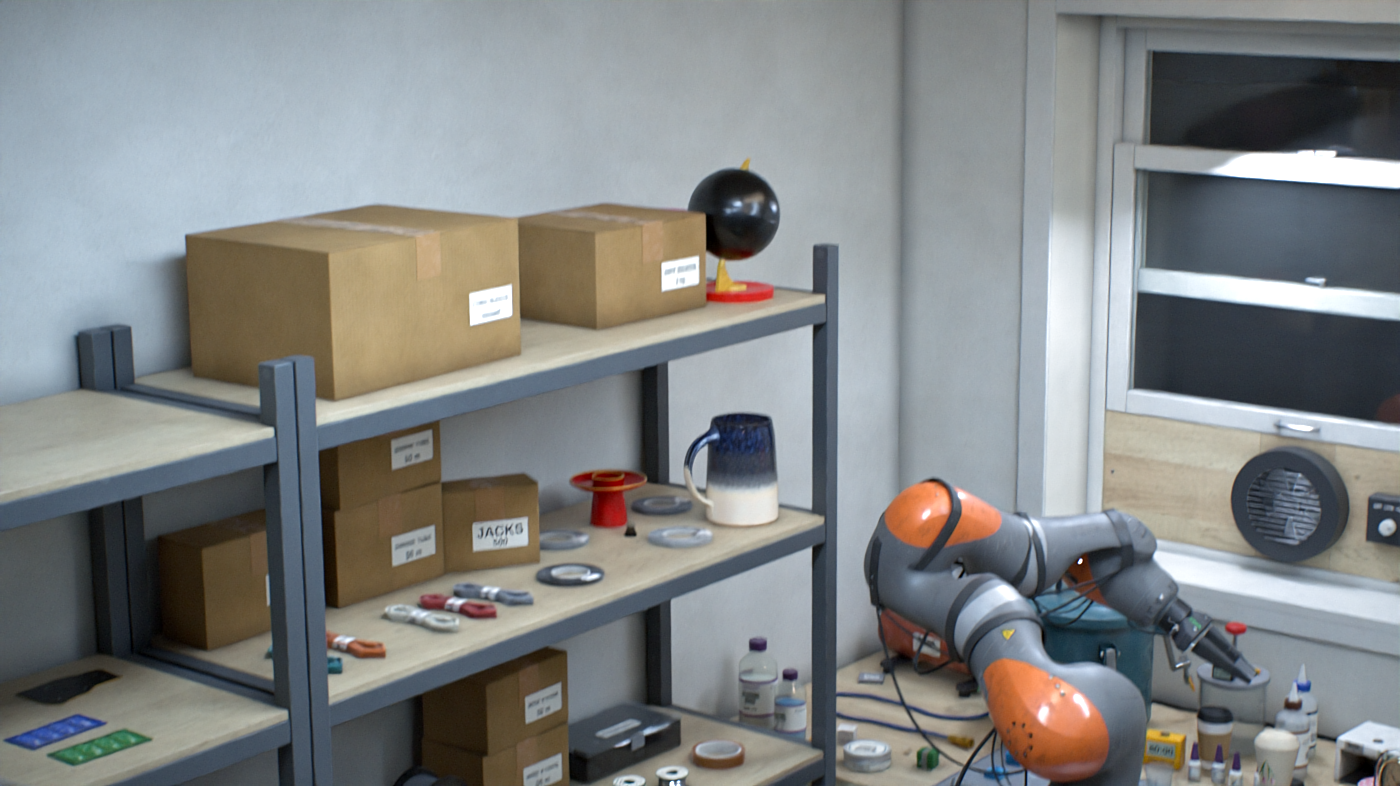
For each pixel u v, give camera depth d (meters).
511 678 3.764
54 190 3.178
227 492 3.487
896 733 4.449
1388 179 4.308
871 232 4.715
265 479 3.031
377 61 3.608
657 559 3.752
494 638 3.381
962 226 4.704
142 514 3.315
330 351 3.132
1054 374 4.659
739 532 3.903
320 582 3.093
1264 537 4.537
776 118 4.418
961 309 4.740
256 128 3.438
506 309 3.399
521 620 3.450
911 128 4.738
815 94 4.505
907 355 4.843
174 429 2.993
